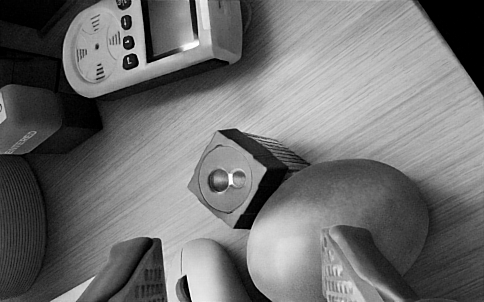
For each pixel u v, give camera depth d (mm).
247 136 225
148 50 273
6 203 359
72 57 315
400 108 225
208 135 292
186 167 302
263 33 271
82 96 342
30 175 392
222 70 287
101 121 351
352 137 239
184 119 304
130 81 285
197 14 252
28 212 373
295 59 258
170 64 264
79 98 339
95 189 353
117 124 341
